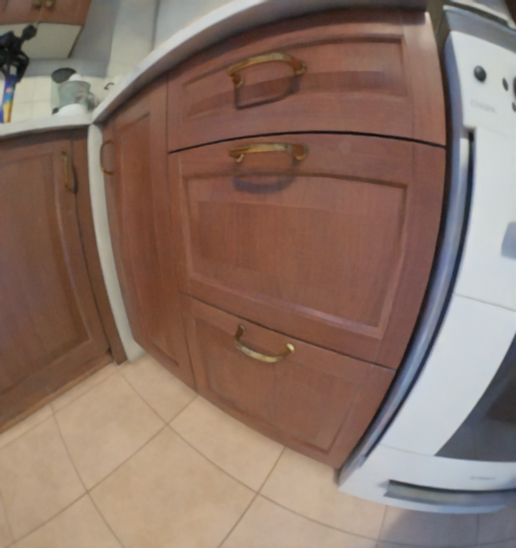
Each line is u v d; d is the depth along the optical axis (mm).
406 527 215
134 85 343
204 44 248
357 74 172
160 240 458
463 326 143
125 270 628
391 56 142
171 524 297
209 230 365
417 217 186
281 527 307
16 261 385
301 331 318
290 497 380
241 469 461
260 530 303
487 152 91
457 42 74
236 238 338
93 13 533
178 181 374
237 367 435
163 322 571
